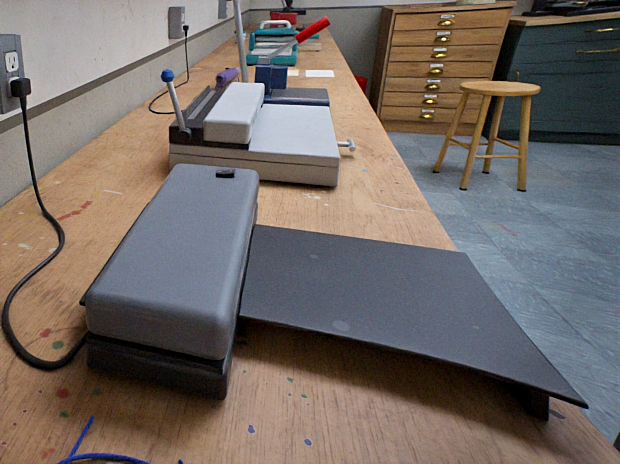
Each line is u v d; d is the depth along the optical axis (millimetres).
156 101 1538
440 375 455
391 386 440
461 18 3751
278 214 754
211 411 412
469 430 409
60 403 422
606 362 1766
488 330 462
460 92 3892
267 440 388
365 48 4496
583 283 2146
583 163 3404
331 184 837
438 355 429
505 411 429
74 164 988
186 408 415
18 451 384
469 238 2441
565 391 411
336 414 411
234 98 1030
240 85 1166
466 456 391
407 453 386
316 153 839
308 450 382
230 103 987
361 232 698
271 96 1338
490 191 2970
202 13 2443
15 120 853
